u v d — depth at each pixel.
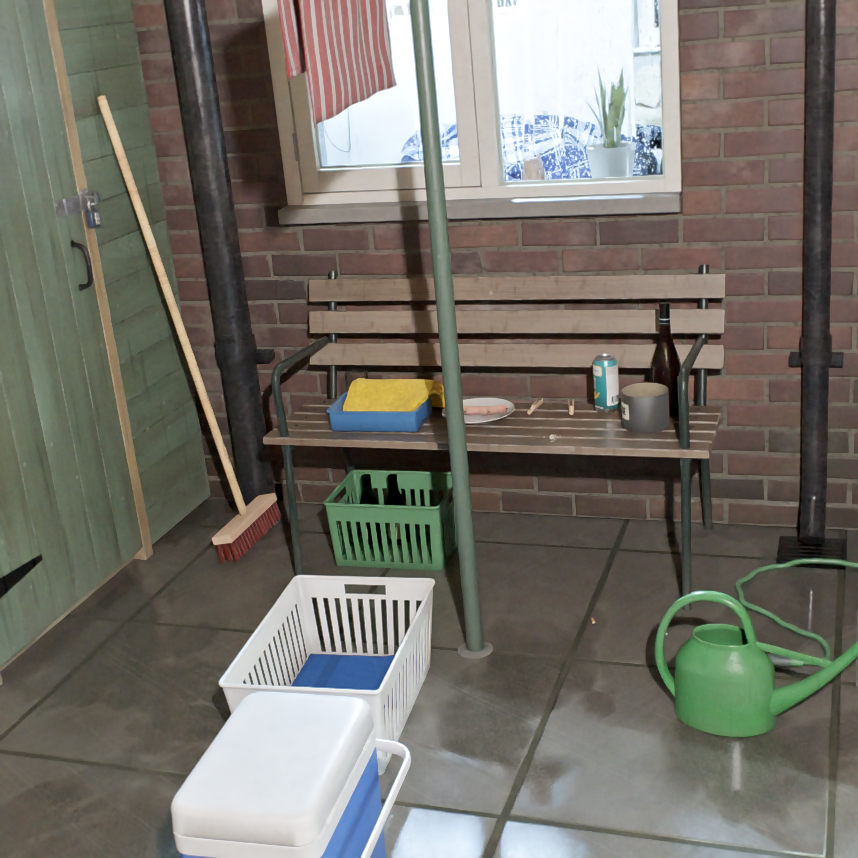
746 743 2.623
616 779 2.548
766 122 3.218
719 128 3.260
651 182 3.396
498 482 3.824
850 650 2.525
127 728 2.895
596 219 3.446
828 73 3.056
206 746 2.794
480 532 3.739
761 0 3.118
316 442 3.371
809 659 2.576
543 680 2.929
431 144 2.654
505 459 3.788
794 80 3.159
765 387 3.462
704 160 3.300
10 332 3.133
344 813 2.125
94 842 2.509
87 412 3.456
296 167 3.707
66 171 3.336
